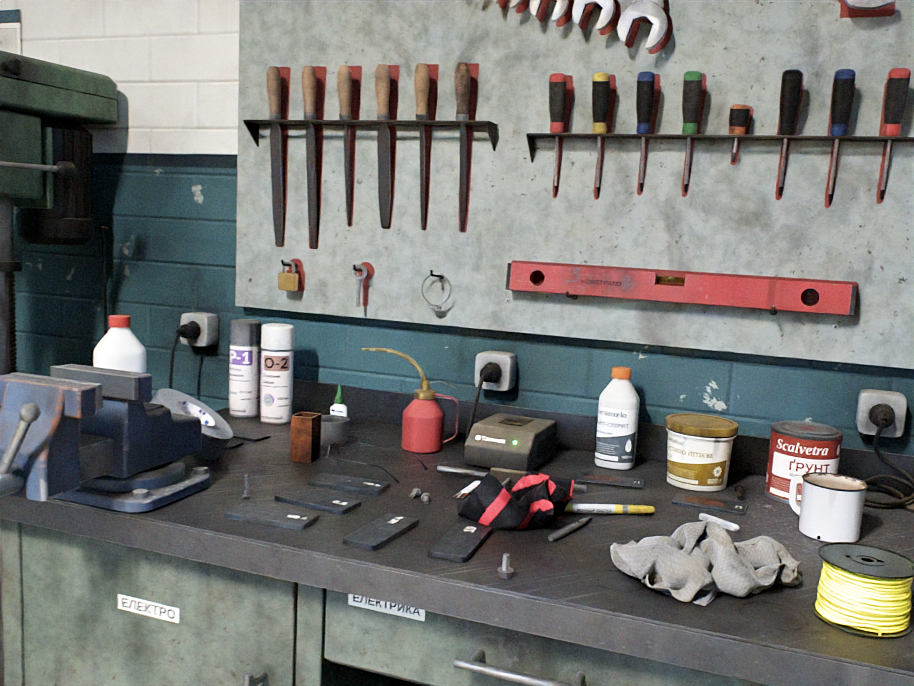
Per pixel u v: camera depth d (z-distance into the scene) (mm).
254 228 1880
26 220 1902
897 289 1448
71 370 1254
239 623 1241
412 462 1560
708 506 1373
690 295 1532
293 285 1820
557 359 1706
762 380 1574
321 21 1768
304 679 1211
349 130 1772
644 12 1496
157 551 1215
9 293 1814
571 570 1102
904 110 1376
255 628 1232
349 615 1173
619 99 1574
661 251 1578
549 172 1635
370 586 1098
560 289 1614
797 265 1499
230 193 1931
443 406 1794
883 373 1503
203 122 1935
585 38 1584
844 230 1467
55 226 1902
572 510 1317
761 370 1573
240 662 1248
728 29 1496
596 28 1527
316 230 1815
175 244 1999
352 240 1799
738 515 1352
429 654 1136
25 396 1151
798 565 1157
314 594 1189
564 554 1155
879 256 1452
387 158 1726
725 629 958
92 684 1356
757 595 1053
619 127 1580
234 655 1250
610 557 1153
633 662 1038
